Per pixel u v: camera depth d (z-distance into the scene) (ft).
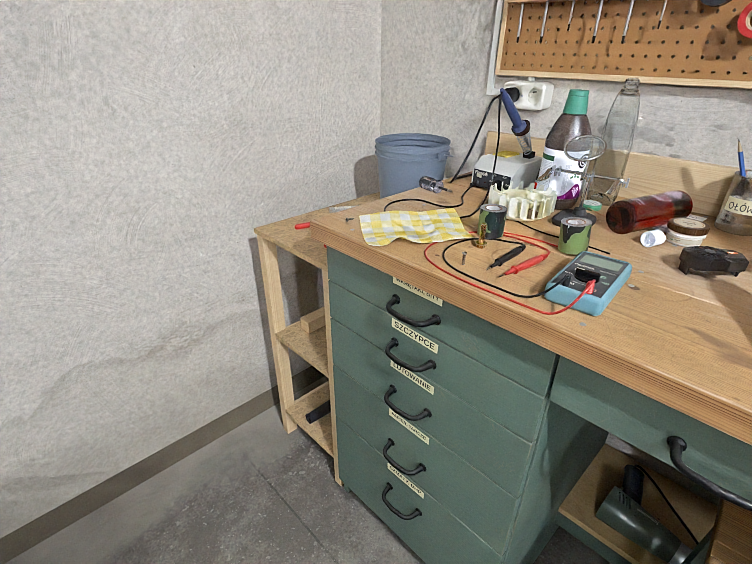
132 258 3.646
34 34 2.742
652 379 1.613
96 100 3.085
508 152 3.601
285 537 4.028
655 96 3.053
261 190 4.261
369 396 3.329
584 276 2.002
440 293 2.260
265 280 4.114
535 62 3.478
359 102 4.702
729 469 1.619
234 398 4.988
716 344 1.723
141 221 3.590
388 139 4.379
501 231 2.618
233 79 3.692
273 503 4.325
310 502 4.335
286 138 4.245
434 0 4.012
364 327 3.055
